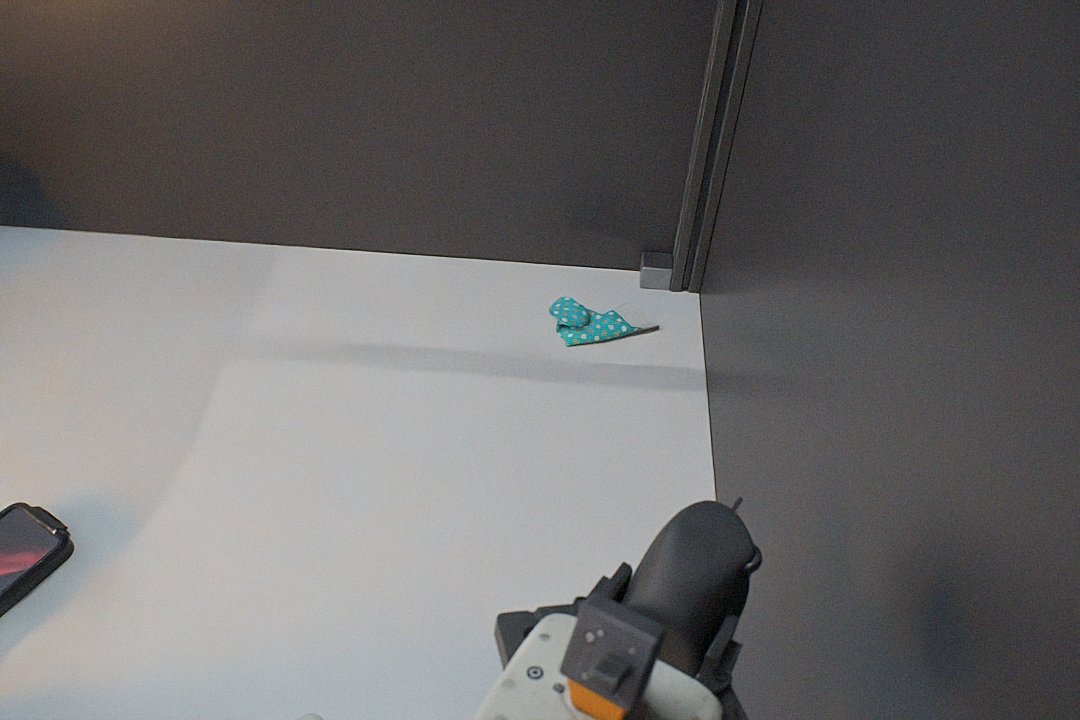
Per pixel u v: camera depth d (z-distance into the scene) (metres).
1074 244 0.267
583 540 0.816
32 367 0.957
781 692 0.562
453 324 1.028
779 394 0.632
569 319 0.999
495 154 0.999
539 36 0.888
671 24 0.866
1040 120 0.292
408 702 0.699
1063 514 0.261
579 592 0.776
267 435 0.897
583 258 1.105
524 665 0.387
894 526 0.395
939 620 0.341
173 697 0.695
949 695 0.326
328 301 1.052
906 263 0.405
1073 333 0.264
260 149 1.020
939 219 0.371
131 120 1.004
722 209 0.953
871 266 0.454
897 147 0.428
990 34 0.334
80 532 0.805
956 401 0.341
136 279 1.072
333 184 1.050
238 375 0.958
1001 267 0.313
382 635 0.740
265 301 1.049
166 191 1.079
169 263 1.096
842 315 0.497
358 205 1.071
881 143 0.452
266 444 0.888
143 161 1.047
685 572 0.441
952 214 0.358
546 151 0.990
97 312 1.026
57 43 0.936
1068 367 0.265
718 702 0.387
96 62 0.950
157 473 0.857
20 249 1.109
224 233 1.123
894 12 0.445
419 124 0.978
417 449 0.889
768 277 0.698
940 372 0.359
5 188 1.096
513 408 0.934
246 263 1.100
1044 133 0.289
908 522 0.379
